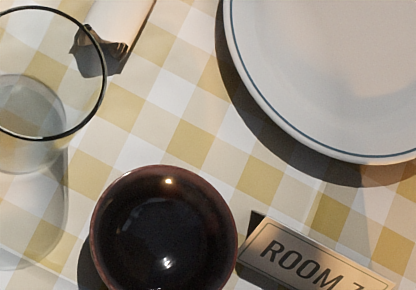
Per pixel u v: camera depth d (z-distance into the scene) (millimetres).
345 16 732
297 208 693
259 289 674
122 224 661
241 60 697
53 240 665
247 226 685
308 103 707
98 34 681
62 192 674
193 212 666
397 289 686
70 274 660
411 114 713
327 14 730
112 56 699
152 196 665
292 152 704
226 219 654
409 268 692
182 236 667
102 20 685
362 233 694
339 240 691
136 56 709
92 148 686
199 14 724
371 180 706
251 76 696
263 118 708
